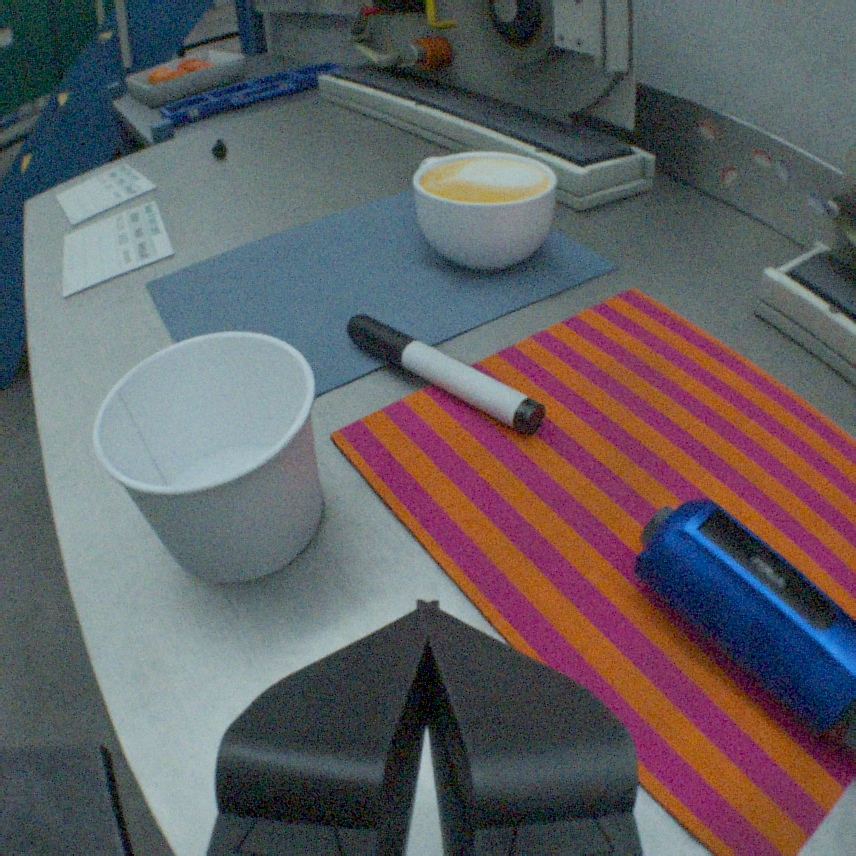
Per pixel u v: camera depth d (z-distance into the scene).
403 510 0.296
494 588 0.262
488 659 0.097
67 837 0.206
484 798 0.061
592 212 0.519
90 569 0.283
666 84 0.558
